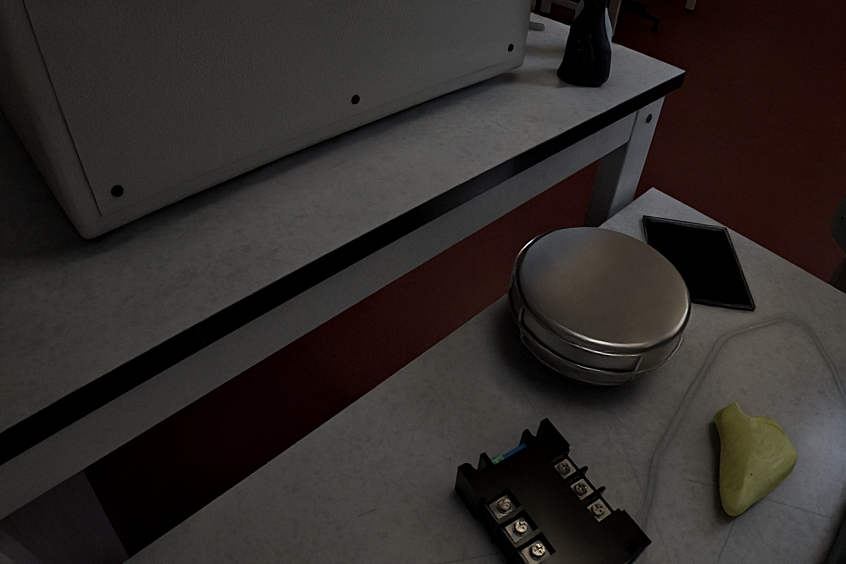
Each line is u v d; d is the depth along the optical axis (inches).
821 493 15.28
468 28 17.18
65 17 9.28
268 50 12.76
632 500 15.06
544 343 16.58
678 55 125.16
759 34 145.47
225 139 13.21
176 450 46.65
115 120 11.00
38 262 12.15
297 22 12.90
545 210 75.57
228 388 51.81
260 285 12.06
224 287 11.94
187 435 47.82
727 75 118.75
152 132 11.75
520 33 19.14
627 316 16.37
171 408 12.02
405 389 17.45
